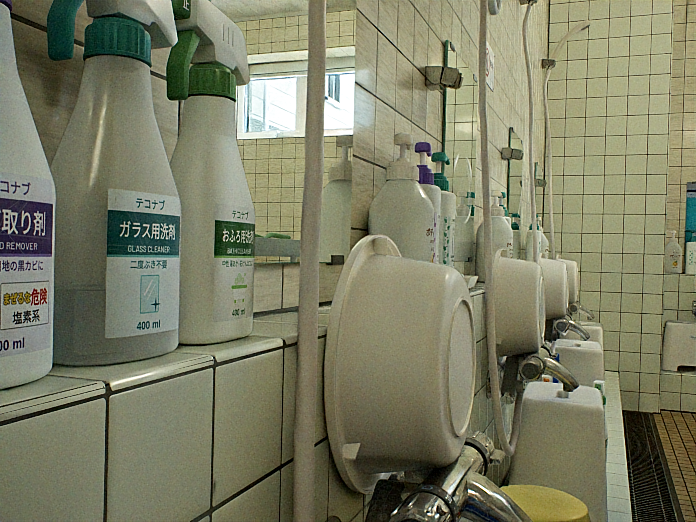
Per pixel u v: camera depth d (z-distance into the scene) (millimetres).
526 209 2939
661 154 3451
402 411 607
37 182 325
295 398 552
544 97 3339
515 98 2497
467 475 677
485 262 1403
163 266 414
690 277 3769
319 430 601
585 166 3576
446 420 630
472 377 747
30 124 330
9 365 311
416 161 1253
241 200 505
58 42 371
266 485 509
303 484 515
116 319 383
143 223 397
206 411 429
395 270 662
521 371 1406
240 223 500
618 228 3522
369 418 615
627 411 3511
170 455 395
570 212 3603
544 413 1530
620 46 3513
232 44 513
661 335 3456
